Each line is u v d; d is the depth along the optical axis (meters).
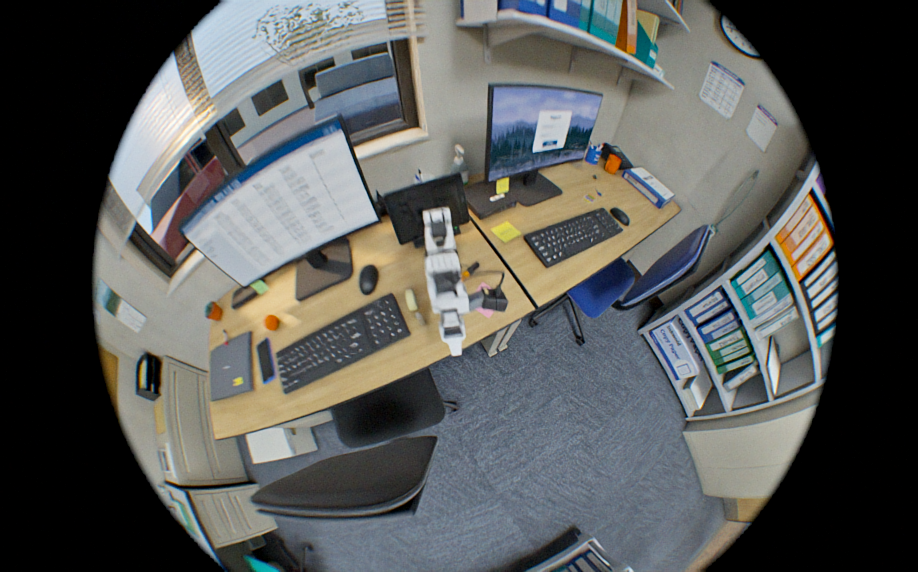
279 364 0.455
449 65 0.471
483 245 0.674
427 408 0.677
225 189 0.249
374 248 0.680
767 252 0.275
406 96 0.579
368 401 0.674
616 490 0.706
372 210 0.524
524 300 0.576
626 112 0.856
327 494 0.187
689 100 0.434
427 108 0.581
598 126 0.937
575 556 0.402
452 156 0.795
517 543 0.606
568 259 0.643
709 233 0.459
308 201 0.407
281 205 0.372
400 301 0.581
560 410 1.029
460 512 0.745
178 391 0.431
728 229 0.576
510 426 1.004
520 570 0.471
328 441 0.922
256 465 0.710
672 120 0.613
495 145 0.532
